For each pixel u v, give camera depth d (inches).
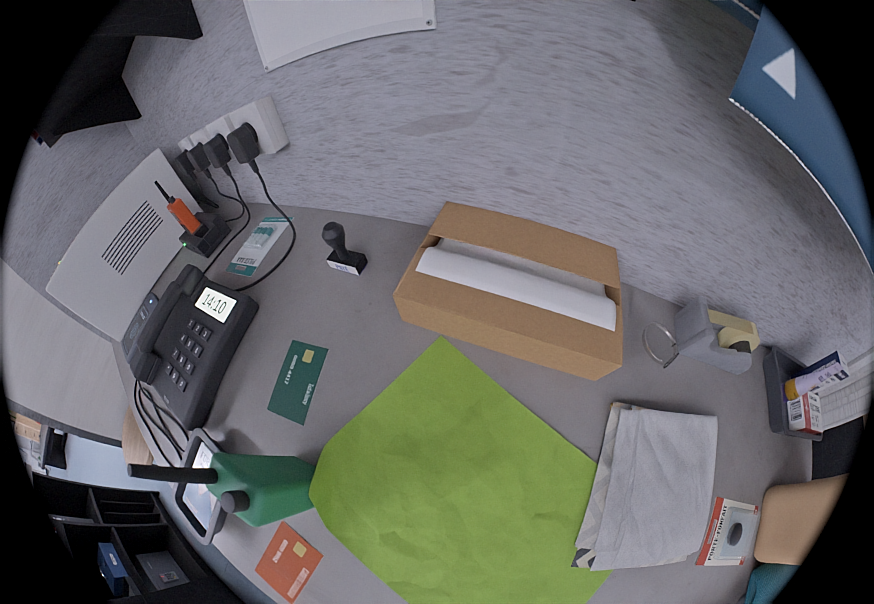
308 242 13.24
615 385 8.15
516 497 6.49
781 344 6.22
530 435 7.56
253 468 4.34
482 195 10.25
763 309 6.16
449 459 7.38
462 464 7.27
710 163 4.29
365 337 9.91
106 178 10.39
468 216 10.49
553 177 8.16
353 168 11.24
